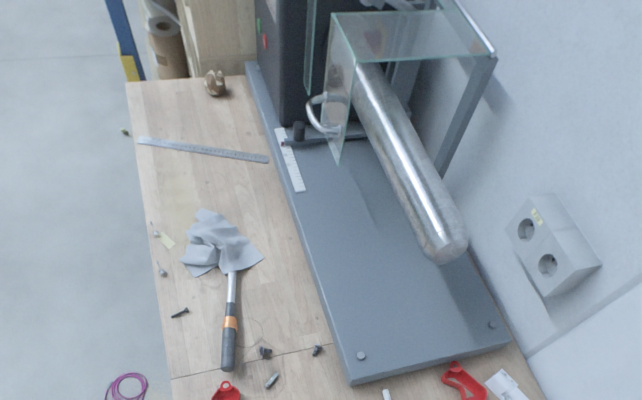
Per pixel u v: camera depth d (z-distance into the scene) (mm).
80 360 1588
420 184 584
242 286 765
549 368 721
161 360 1627
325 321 755
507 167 711
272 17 739
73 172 1975
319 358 722
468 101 675
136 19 2546
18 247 1765
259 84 942
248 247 803
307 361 717
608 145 530
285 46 737
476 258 854
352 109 896
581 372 655
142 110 931
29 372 1544
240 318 736
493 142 730
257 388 685
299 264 802
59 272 1738
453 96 809
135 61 1812
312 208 802
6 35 2337
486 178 769
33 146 2013
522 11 610
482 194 790
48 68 2263
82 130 2097
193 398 664
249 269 783
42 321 1636
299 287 780
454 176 864
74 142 2057
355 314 711
